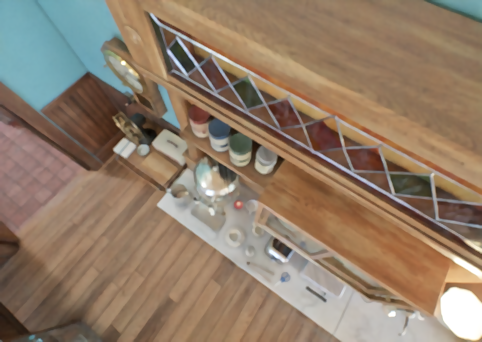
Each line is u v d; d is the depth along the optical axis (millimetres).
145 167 2094
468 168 449
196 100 956
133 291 2515
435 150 460
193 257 2648
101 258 2631
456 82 404
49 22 1814
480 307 871
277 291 1709
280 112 938
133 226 2764
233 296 2511
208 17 454
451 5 484
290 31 443
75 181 2952
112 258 2632
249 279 2574
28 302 2463
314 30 445
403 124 378
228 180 1447
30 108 1998
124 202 2867
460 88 399
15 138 3167
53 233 2722
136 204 2860
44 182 2946
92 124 2613
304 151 843
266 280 1735
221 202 1615
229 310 2463
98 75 2198
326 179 842
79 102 2353
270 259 1788
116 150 2135
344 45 432
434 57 424
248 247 1698
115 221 2782
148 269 2596
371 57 422
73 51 2064
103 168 3026
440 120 375
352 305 1683
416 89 397
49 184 2937
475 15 475
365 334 1619
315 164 835
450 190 811
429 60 421
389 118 384
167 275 2577
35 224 2752
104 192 2909
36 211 2813
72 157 2677
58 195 2884
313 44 432
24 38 1740
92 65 2076
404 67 414
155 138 2208
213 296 2508
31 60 1846
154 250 2670
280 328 2410
